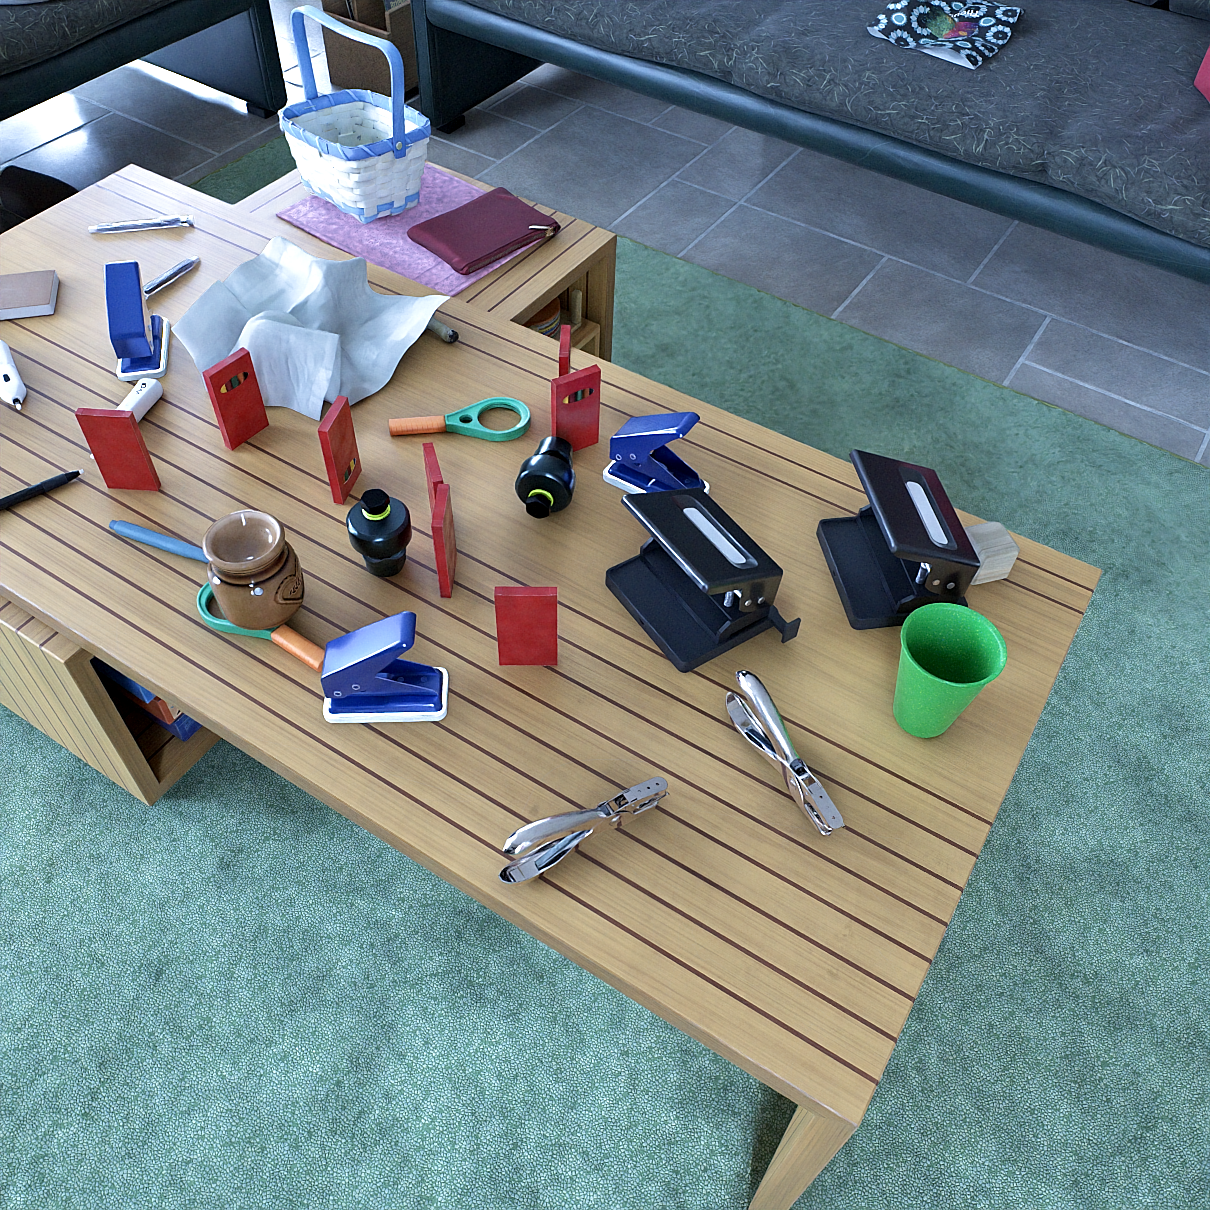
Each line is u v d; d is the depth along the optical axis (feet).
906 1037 3.675
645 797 2.758
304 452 3.688
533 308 4.540
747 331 6.203
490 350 4.081
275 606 3.067
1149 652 4.804
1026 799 4.277
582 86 8.215
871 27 5.825
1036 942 3.900
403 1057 3.584
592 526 3.507
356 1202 3.295
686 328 6.204
